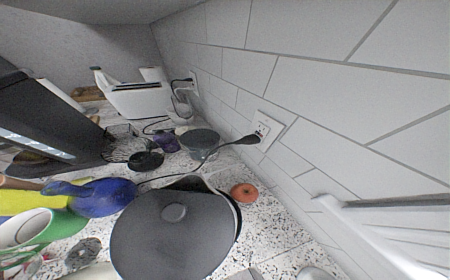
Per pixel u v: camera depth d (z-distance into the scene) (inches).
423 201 4.20
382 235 5.59
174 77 33.03
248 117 10.83
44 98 11.73
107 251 10.17
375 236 5.62
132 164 15.64
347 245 7.68
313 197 7.59
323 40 4.41
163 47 28.04
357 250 7.20
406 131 3.73
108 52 33.02
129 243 4.75
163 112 25.03
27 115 9.71
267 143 9.76
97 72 23.51
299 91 5.96
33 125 9.81
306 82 5.52
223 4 7.59
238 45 8.04
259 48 6.80
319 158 6.65
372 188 5.16
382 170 4.62
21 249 10.34
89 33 29.25
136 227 5.11
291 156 8.41
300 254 9.88
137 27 30.60
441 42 2.75
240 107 11.22
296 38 5.09
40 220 10.74
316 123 5.95
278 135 8.47
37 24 26.16
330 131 5.57
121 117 26.46
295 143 7.61
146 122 24.84
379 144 4.37
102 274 8.30
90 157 14.34
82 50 31.34
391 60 3.40
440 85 2.98
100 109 29.41
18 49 28.31
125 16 17.06
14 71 10.58
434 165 3.57
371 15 3.36
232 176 15.29
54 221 9.21
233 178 15.08
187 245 4.64
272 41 6.00
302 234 10.85
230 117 14.02
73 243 10.59
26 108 9.87
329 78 4.75
